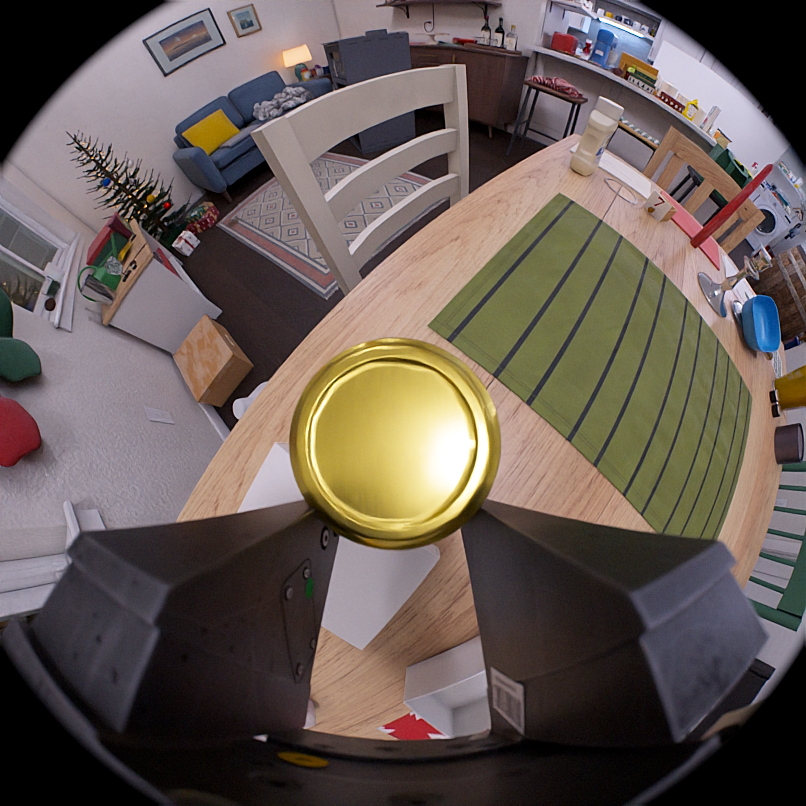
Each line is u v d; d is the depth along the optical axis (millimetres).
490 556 61
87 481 258
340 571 140
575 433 187
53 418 228
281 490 153
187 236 1207
